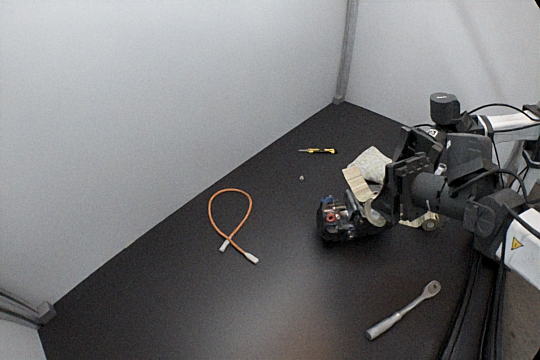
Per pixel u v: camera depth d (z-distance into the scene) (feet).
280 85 3.012
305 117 3.878
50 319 1.526
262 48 2.477
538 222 0.549
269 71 2.735
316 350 1.604
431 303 1.788
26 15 0.834
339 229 2.071
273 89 2.943
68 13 0.992
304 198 2.719
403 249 2.227
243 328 1.736
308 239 2.339
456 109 1.465
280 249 2.260
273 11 2.323
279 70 2.862
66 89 1.243
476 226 0.774
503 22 1.976
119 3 1.225
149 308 1.801
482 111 2.847
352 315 1.796
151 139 1.974
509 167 2.747
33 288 1.433
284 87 3.095
